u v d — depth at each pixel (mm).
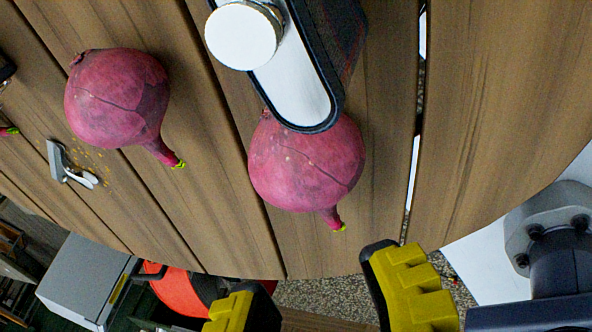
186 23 151
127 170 317
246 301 113
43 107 251
